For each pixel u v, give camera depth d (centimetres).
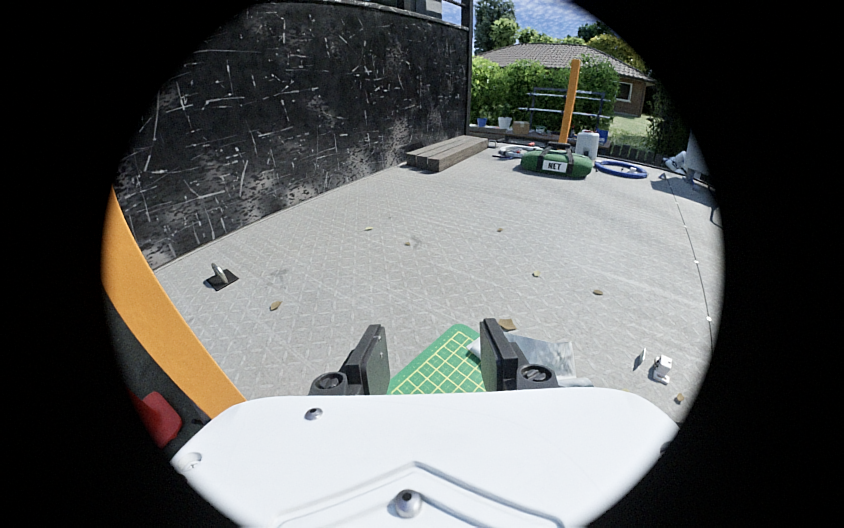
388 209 111.4
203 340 56.7
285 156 109.6
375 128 144.5
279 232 98.7
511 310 61.3
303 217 108.7
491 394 5.4
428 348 53.4
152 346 24.3
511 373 9.0
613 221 96.1
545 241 85.6
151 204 75.9
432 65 163.3
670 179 141.2
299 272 77.1
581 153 167.8
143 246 77.4
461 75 192.7
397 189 130.9
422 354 52.3
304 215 110.3
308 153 117.8
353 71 120.6
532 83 616.4
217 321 61.7
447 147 170.9
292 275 76.0
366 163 147.9
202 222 91.5
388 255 82.5
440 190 127.4
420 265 77.5
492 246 84.4
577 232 89.8
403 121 160.3
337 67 113.3
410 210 109.7
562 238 86.8
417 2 150.4
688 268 70.5
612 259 76.0
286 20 87.6
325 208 115.3
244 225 105.2
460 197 119.1
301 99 106.0
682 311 57.0
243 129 92.3
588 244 83.3
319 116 115.6
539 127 359.4
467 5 169.8
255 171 101.6
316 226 101.2
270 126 100.0
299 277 75.1
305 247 88.7
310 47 99.9
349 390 9.2
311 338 56.9
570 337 54.0
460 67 188.2
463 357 51.4
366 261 80.3
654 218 97.9
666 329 53.3
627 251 79.2
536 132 364.8
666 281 66.5
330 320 61.1
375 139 147.3
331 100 117.3
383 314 62.0
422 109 170.5
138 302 22.2
